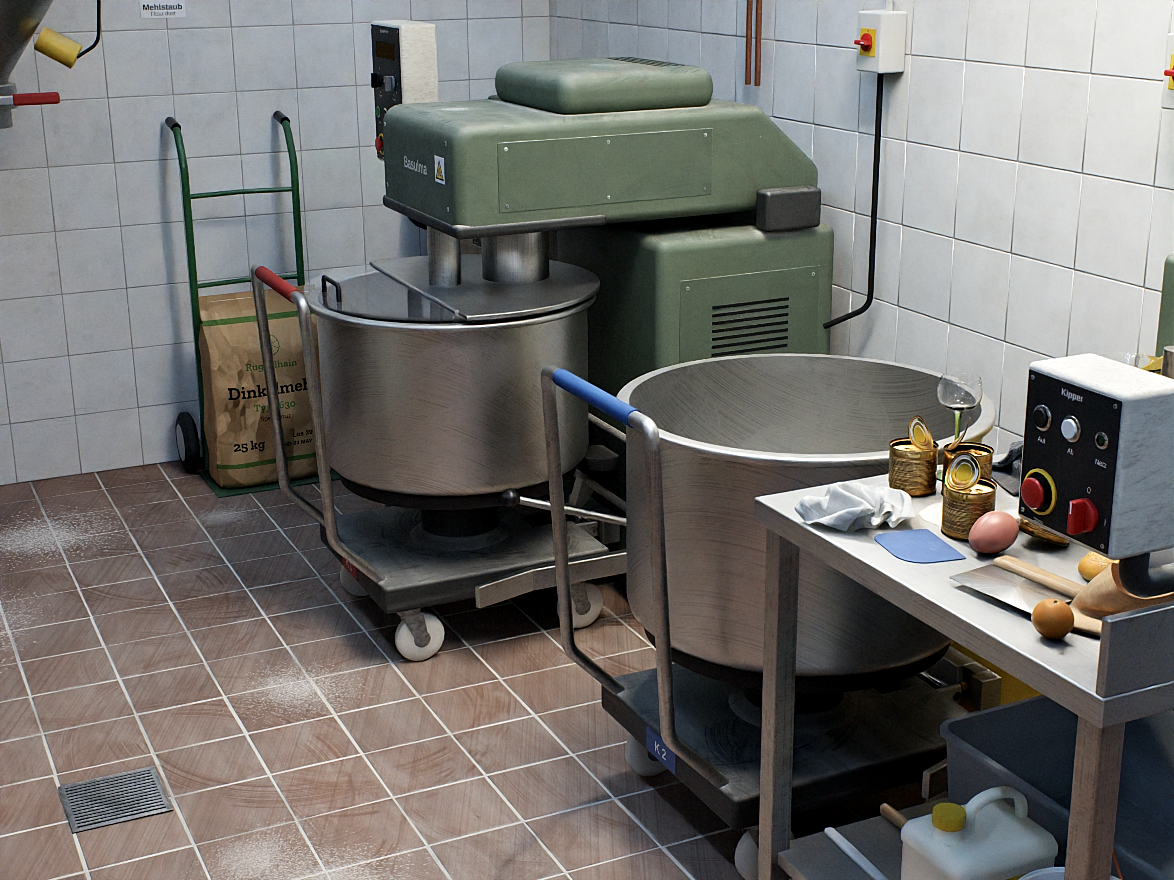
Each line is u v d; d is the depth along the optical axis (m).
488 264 4.014
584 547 4.093
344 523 4.276
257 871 3.113
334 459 3.969
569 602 3.209
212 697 3.818
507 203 3.726
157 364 5.399
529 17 5.628
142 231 5.261
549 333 3.812
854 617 2.853
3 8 4.285
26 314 5.177
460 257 3.984
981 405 3.031
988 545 2.320
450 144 3.659
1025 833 2.399
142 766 3.506
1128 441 1.820
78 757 3.549
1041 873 2.343
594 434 4.298
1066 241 3.449
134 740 3.620
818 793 2.992
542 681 3.875
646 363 4.027
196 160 5.274
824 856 2.730
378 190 5.562
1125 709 1.928
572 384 2.930
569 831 3.235
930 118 3.810
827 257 4.090
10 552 4.720
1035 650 2.037
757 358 3.390
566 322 3.857
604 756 3.524
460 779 3.436
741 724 3.181
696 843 3.190
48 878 3.101
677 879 3.069
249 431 5.151
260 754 3.552
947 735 2.716
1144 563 1.884
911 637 2.908
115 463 5.428
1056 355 3.526
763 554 2.830
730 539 2.848
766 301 4.044
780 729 2.673
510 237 3.963
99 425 5.371
